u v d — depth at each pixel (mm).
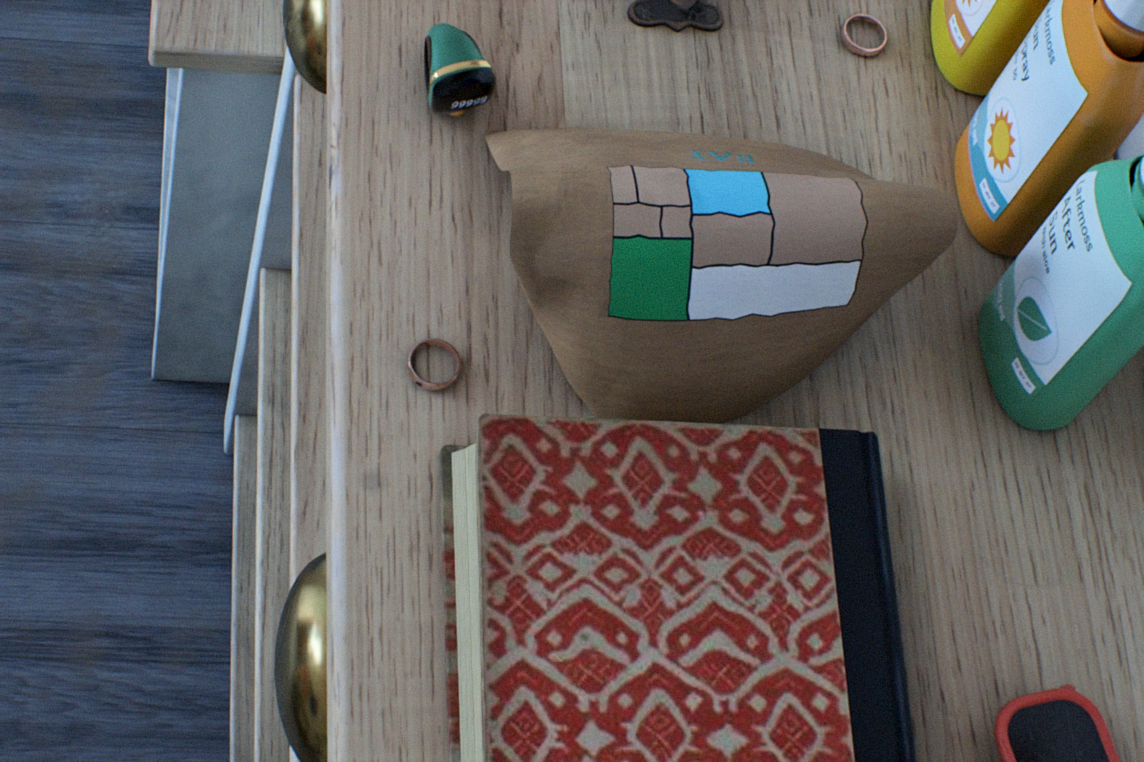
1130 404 811
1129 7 712
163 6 1279
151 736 1541
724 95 836
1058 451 794
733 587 707
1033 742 720
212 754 1545
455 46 785
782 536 719
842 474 735
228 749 1549
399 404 745
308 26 887
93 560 1593
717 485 723
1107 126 745
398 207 781
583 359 742
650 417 754
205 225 1463
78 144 1752
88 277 1698
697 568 707
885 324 803
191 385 1675
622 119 820
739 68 844
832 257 729
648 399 748
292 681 760
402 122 798
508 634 682
